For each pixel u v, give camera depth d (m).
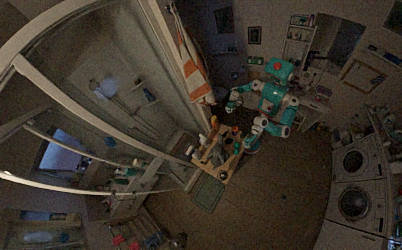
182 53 0.358
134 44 0.424
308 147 1.092
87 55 0.387
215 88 1.958
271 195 0.959
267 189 1.027
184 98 0.735
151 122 1.357
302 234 0.453
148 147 0.481
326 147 0.931
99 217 0.470
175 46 0.338
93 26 0.294
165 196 1.340
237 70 1.573
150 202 1.308
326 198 0.558
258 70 1.324
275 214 0.785
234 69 1.591
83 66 0.397
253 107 1.743
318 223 0.428
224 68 1.697
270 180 1.083
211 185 1.297
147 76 0.763
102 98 0.669
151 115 1.316
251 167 1.288
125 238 0.439
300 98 0.882
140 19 0.242
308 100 0.806
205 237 0.837
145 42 0.375
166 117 1.589
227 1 0.644
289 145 1.251
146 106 1.159
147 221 0.952
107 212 0.604
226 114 2.013
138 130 1.200
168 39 0.316
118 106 0.793
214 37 1.222
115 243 0.320
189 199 1.242
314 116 0.970
